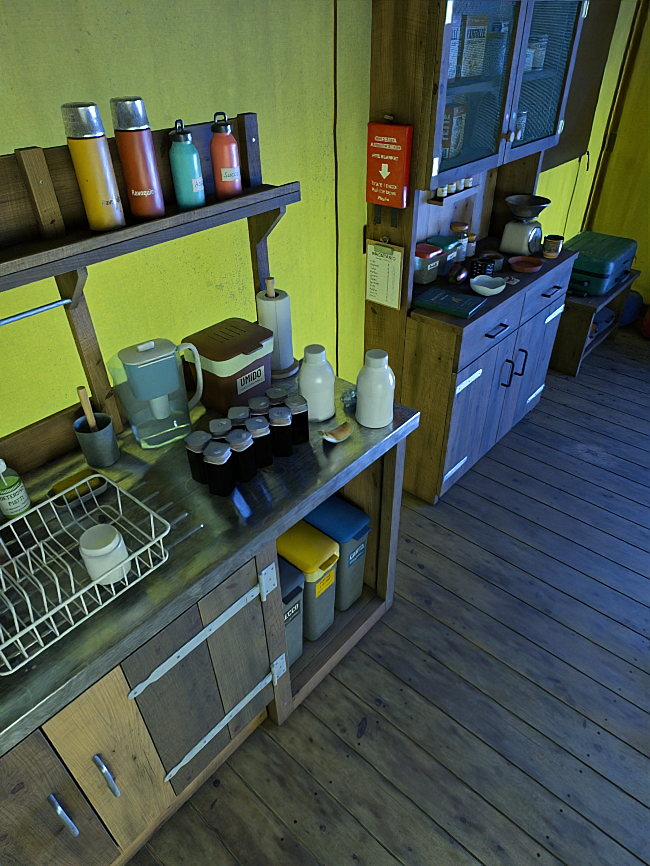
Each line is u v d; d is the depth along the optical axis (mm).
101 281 1436
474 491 2594
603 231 3934
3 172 1098
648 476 2654
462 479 2663
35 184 1121
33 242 1173
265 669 1532
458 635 1996
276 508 1268
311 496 1303
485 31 1746
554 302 2614
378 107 1814
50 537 1184
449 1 1546
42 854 1119
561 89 2277
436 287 2275
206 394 1567
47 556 1168
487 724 1744
